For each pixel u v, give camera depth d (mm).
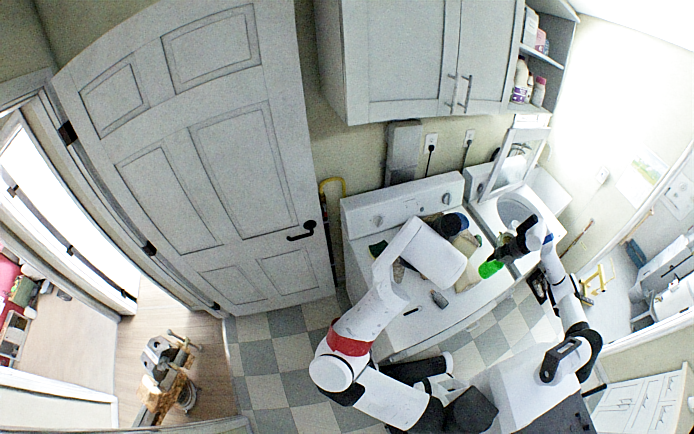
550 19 476
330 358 297
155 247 837
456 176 1092
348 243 1087
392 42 427
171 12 294
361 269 942
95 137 393
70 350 777
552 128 1255
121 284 1393
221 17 382
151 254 864
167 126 531
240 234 985
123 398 733
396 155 993
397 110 566
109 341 1116
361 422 991
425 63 485
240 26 422
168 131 544
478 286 816
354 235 1039
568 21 382
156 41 332
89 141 384
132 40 284
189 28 362
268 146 735
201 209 804
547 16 481
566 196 1241
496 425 181
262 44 485
